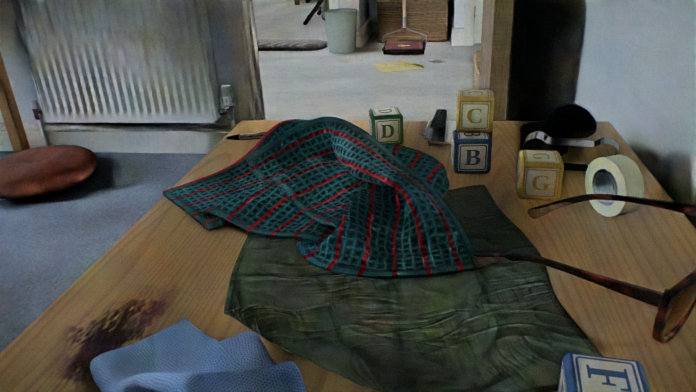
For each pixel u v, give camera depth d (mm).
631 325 388
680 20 630
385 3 3993
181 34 1953
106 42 2003
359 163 567
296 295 437
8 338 1239
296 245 505
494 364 359
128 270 483
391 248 486
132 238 535
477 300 420
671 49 653
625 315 398
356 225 483
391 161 568
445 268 454
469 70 3248
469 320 400
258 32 4822
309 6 6265
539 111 1543
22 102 2262
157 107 2086
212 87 2020
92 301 445
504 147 701
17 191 1826
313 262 474
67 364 378
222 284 457
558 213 539
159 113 2093
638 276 440
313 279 456
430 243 484
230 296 439
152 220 567
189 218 567
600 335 381
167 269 482
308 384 353
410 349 376
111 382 332
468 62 3432
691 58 599
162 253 507
